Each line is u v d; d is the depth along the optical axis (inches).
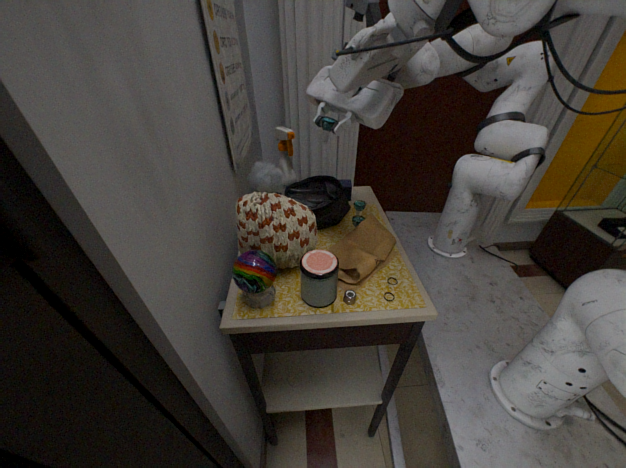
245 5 37.79
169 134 14.12
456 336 23.83
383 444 37.89
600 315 12.62
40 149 7.05
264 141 50.05
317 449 37.50
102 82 9.30
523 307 26.33
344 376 32.63
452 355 22.40
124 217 10.18
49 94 7.24
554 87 13.26
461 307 26.42
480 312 25.91
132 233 10.62
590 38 42.04
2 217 6.17
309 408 29.99
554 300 58.52
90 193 8.56
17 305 7.04
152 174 12.29
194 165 17.37
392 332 21.23
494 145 26.42
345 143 50.12
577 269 56.88
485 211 64.16
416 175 61.81
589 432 17.81
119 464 10.48
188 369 15.03
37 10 6.96
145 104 11.96
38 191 7.66
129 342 11.35
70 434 8.40
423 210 68.23
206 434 19.21
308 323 18.69
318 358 34.52
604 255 51.55
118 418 10.59
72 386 8.58
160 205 12.88
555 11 12.54
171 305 13.48
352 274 21.89
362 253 22.70
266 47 41.05
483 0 10.66
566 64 44.54
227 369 22.36
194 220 16.95
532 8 9.90
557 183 64.04
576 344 14.60
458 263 31.63
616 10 11.07
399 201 65.99
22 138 6.85
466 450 17.15
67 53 7.88
